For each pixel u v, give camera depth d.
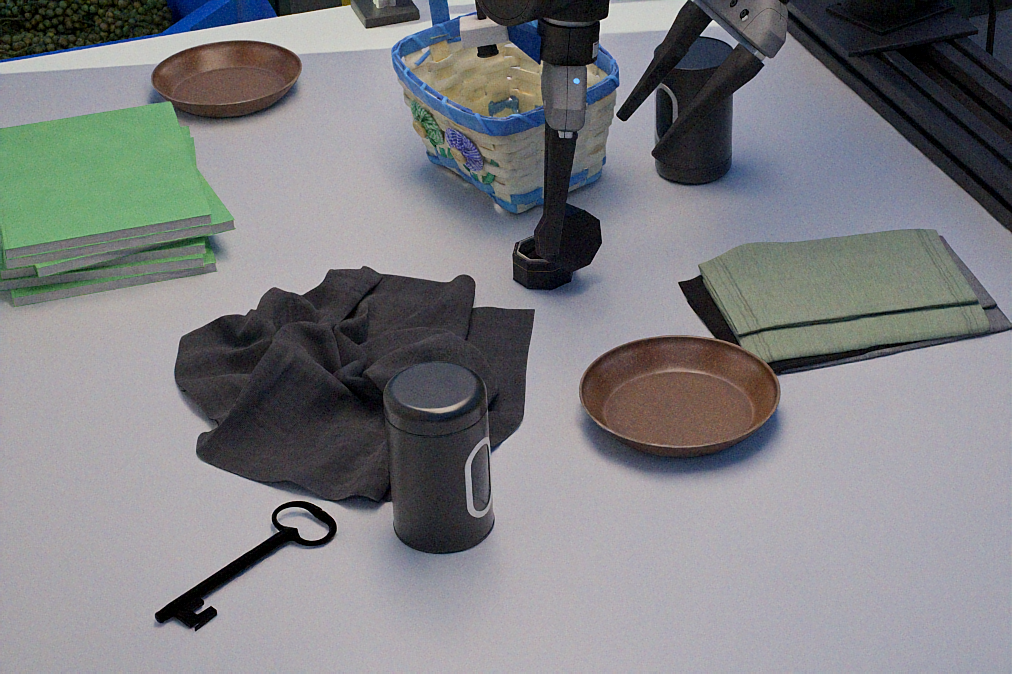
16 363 1.623
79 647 1.330
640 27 2.121
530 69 1.882
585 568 1.377
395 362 1.544
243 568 1.385
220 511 1.448
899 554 1.376
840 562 1.371
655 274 1.699
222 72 2.059
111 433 1.535
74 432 1.538
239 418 1.506
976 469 1.453
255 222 1.802
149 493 1.469
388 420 1.360
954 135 1.800
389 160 1.892
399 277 1.709
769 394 1.514
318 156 1.904
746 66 1.585
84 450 1.518
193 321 1.666
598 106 1.756
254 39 2.135
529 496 1.448
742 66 1.584
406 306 1.657
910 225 1.750
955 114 1.836
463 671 1.295
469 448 1.359
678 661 1.295
